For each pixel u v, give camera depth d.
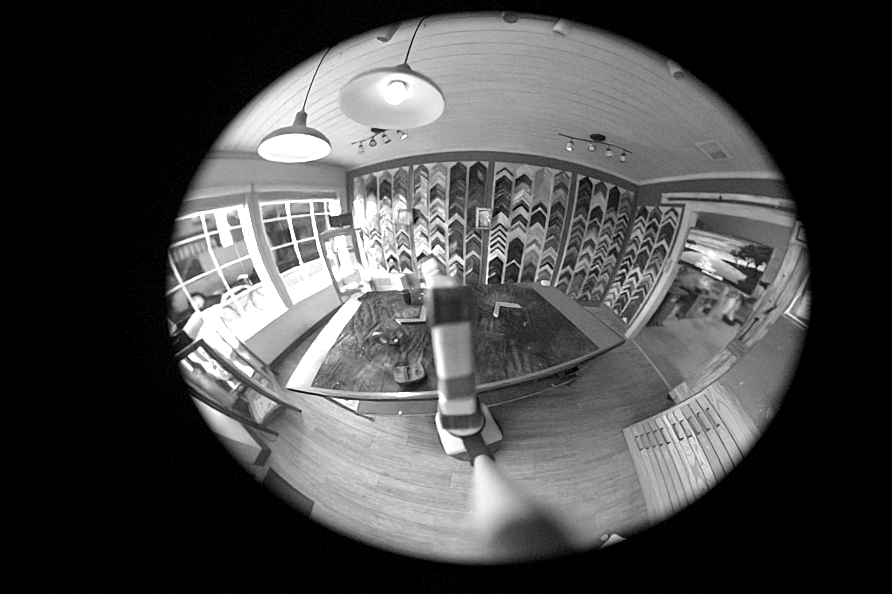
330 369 0.456
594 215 1.800
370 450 0.495
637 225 1.661
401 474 0.392
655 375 1.115
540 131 0.937
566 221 1.921
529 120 0.776
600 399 1.017
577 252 2.124
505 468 0.531
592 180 1.539
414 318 0.918
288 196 0.785
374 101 0.147
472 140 1.246
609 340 0.787
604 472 0.361
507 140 1.215
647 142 0.545
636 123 0.396
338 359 0.521
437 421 0.418
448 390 0.291
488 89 0.417
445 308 0.277
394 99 0.151
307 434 0.367
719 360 0.427
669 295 1.644
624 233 1.851
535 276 2.398
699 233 0.682
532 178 1.627
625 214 1.719
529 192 1.721
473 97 0.505
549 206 1.819
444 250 2.217
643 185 1.351
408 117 0.262
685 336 1.645
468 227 2.006
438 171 1.582
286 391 0.589
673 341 1.594
